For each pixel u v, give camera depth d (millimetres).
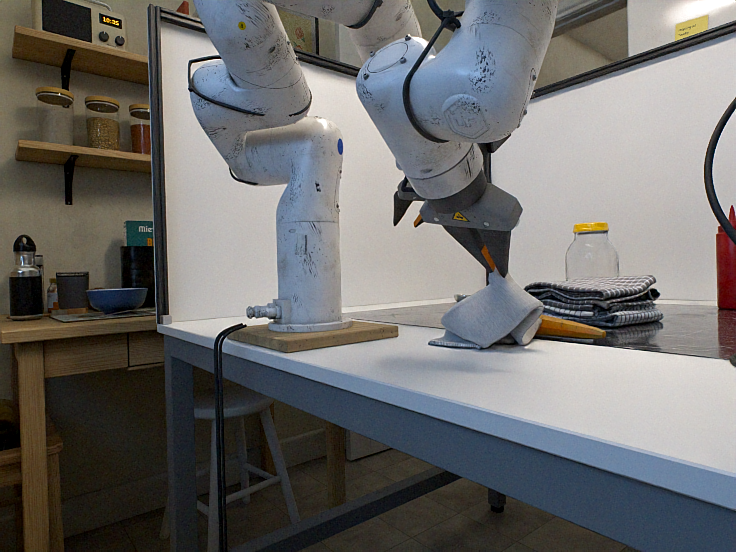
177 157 1027
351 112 1321
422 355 553
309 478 1944
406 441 419
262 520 1626
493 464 347
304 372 533
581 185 1426
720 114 1153
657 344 576
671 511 257
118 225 1672
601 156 1378
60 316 1260
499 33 337
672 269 1243
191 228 1044
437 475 1440
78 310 1387
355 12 478
